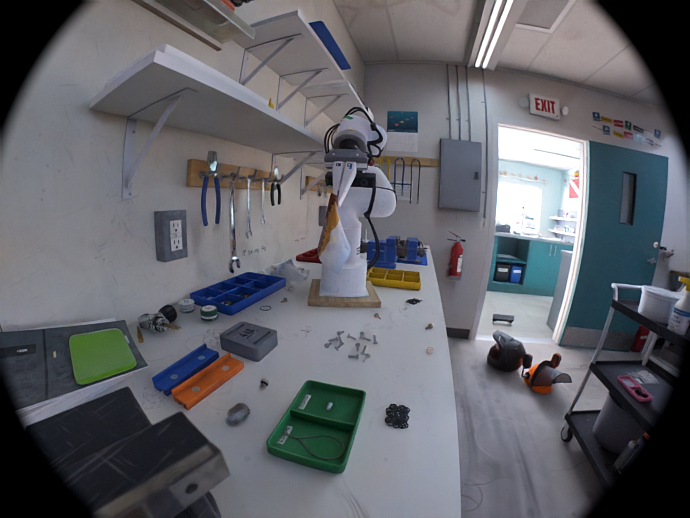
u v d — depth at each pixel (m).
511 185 5.273
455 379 1.628
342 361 0.409
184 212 0.530
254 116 0.482
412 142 2.091
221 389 0.306
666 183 1.145
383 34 1.522
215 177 0.592
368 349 0.450
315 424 0.262
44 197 0.238
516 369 1.575
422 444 0.231
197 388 0.283
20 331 0.191
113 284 0.391
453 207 2.004
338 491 0.174
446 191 1.992
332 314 0.598
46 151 0.225
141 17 0.297
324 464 0.193
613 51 0.862
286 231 1.113
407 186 2.177
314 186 1.297
